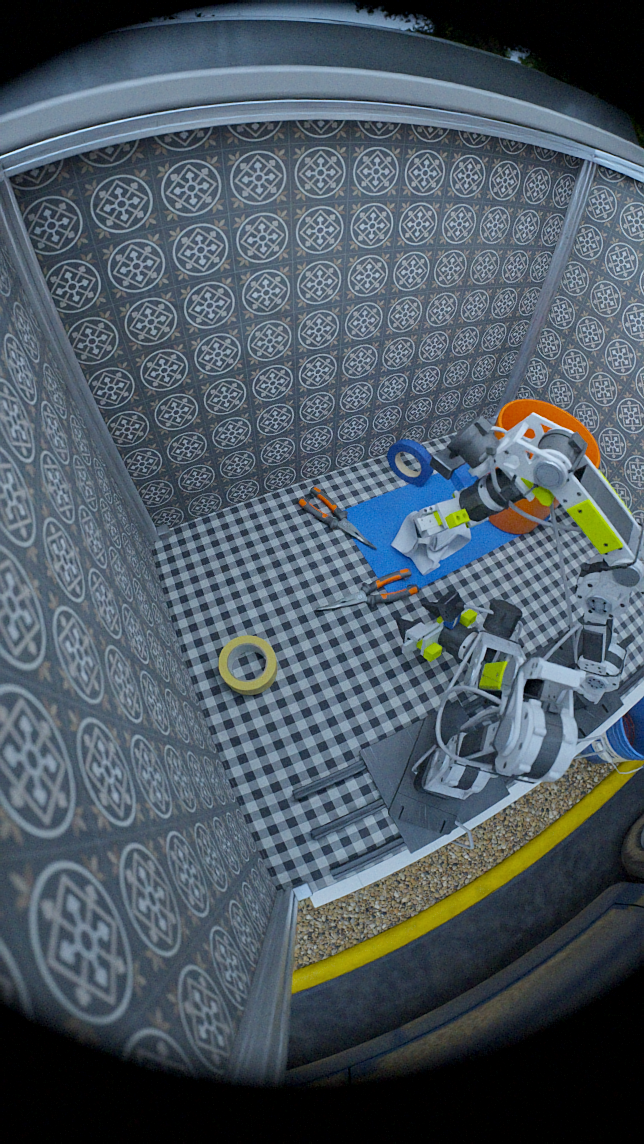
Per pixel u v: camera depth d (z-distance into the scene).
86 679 0.311
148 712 0.444
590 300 0.759
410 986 1.024
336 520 1.029
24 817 0.151
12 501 0.285
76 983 0.107
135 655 0.496
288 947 0.371
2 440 0.294
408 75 0.518
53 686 0.248
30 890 0.124
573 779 1.435
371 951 1.095
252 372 0.778
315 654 0.873
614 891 0.936
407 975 1.053
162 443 0.827
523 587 0.943
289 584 0.963
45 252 0.441
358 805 0.705
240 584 0.965
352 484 1.118
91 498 0.563
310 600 0.941
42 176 0.356
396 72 0.510
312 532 1.038
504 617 0.656
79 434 0.606
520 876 1.232
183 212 0.482
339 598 0.942
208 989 0.199
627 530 0.463
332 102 0.384
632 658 0.826
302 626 0.908
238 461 0.964
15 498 0.293
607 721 0.755
